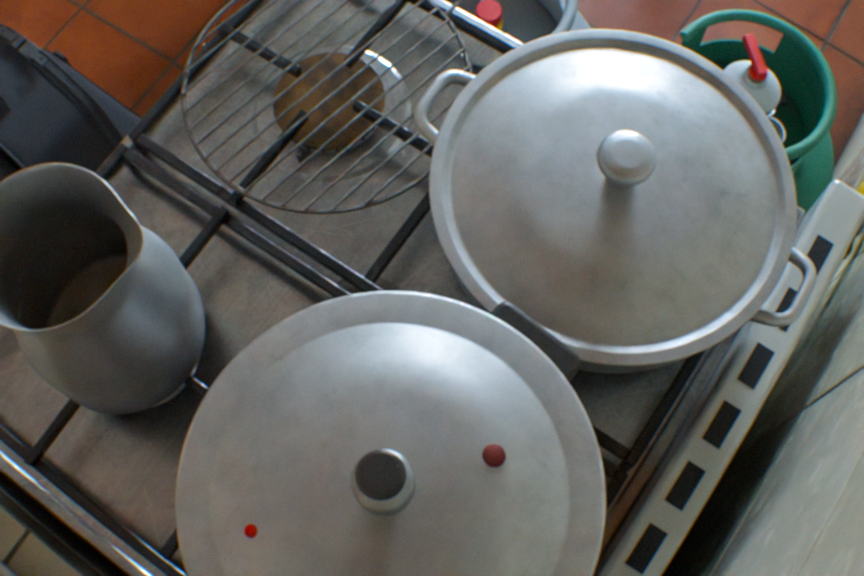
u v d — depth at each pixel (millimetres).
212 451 537
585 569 514
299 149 821
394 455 466
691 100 660
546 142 643
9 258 618
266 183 814
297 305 779
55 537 704
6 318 575
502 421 530
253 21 868
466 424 525
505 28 1224
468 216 640
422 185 811
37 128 1281
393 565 500
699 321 616
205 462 535
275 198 810
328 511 509
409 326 559
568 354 589
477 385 538
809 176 1195
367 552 502
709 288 619
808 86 1168
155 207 809
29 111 1276
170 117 837
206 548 520
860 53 1823
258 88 845
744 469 772
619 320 614
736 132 656
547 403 544
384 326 558
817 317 876
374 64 848
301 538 506
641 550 639
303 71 825
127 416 751
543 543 514
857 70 1810
